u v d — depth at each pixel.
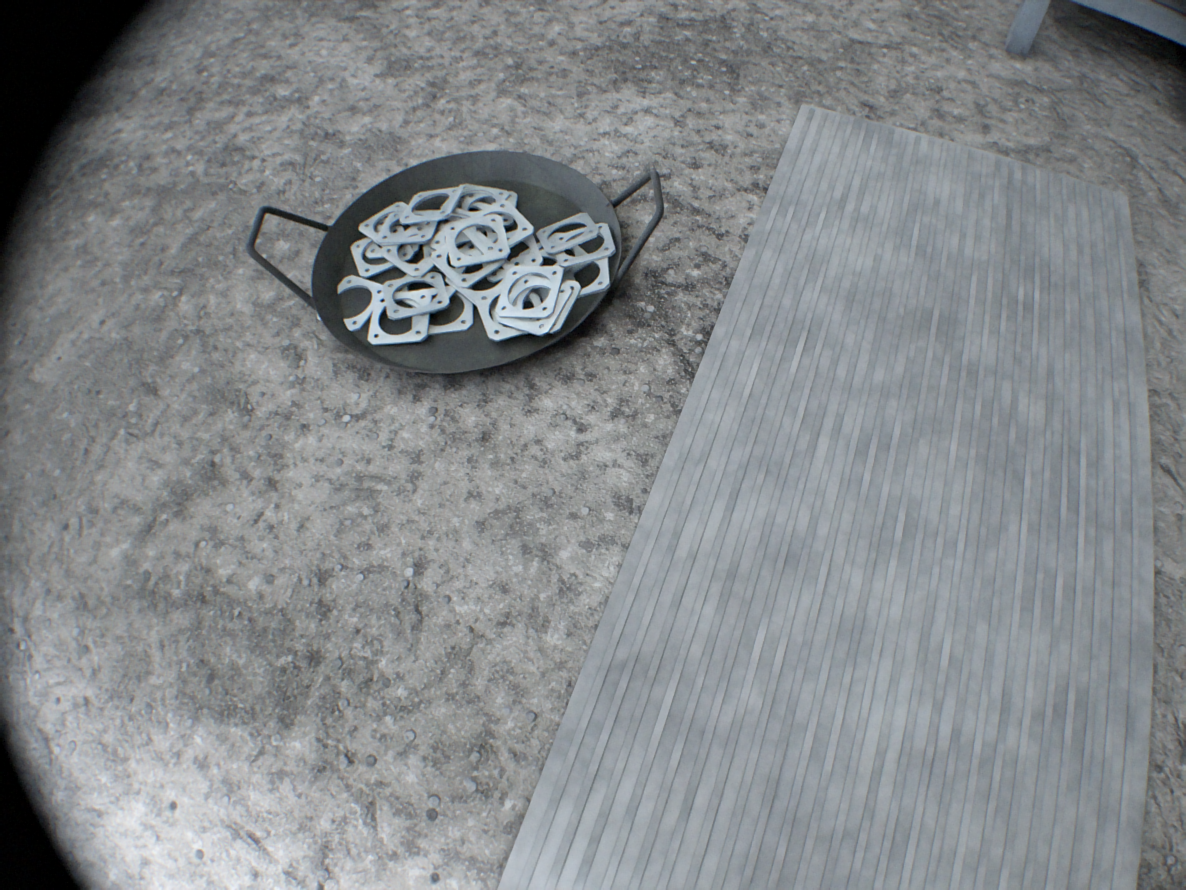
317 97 0.988
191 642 0.580
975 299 0.797
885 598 0.615
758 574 0.623
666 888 0.500
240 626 0.590
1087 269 0.833
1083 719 0.565
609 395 0.721
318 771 0.534
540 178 0.872
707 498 0.659
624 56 1.042
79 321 0.765
